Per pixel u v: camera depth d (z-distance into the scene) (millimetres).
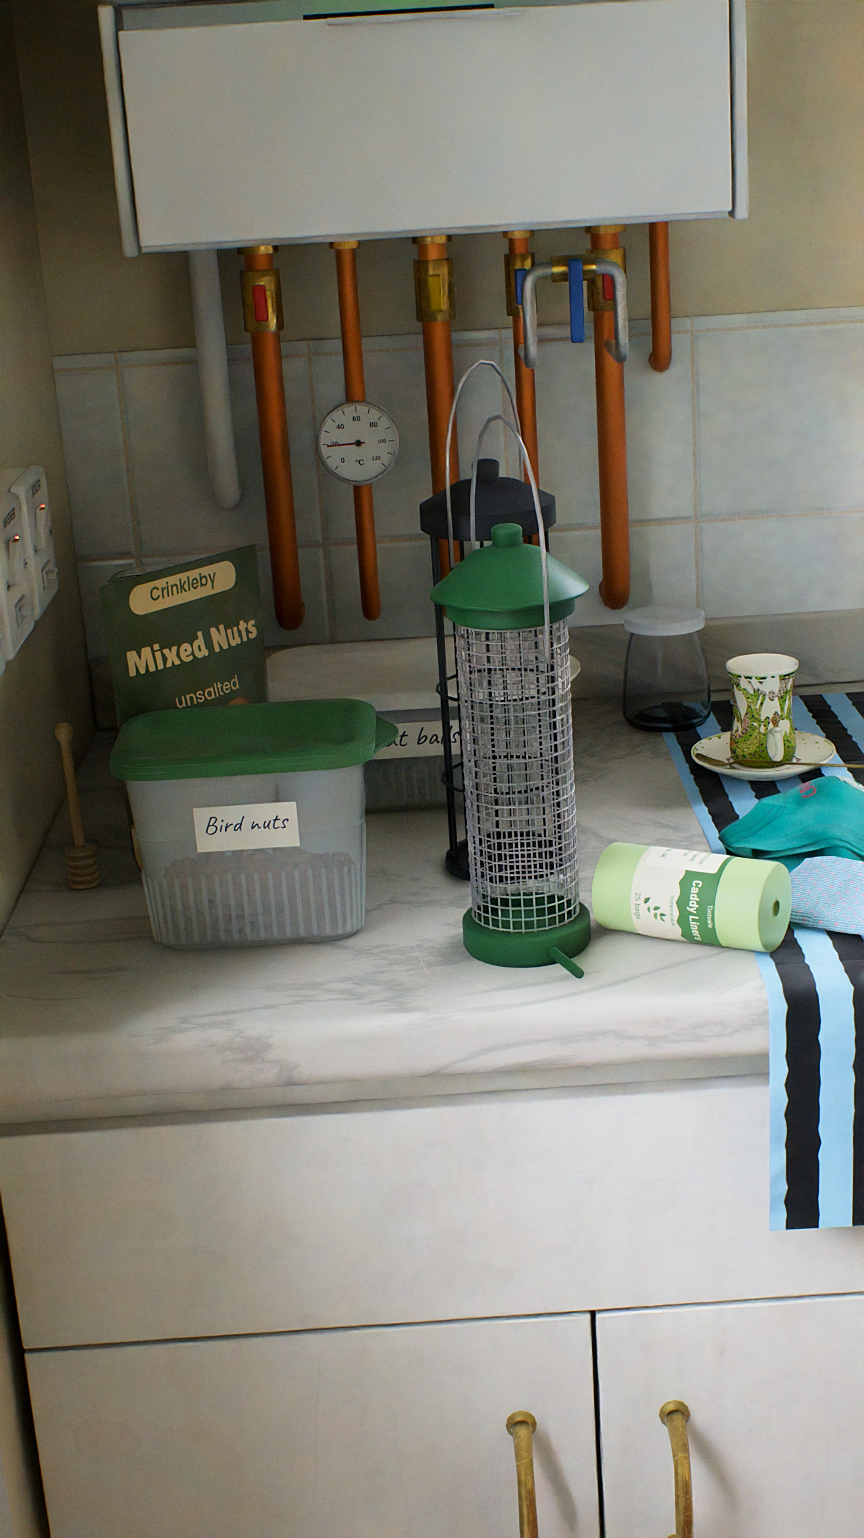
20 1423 1274
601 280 1568
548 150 1313
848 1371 1264
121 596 1319
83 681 1683
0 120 1482
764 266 1633
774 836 1353
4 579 1220
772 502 1685
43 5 1554
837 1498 1293
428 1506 1285
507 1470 1278
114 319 1629
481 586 1141
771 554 1699
